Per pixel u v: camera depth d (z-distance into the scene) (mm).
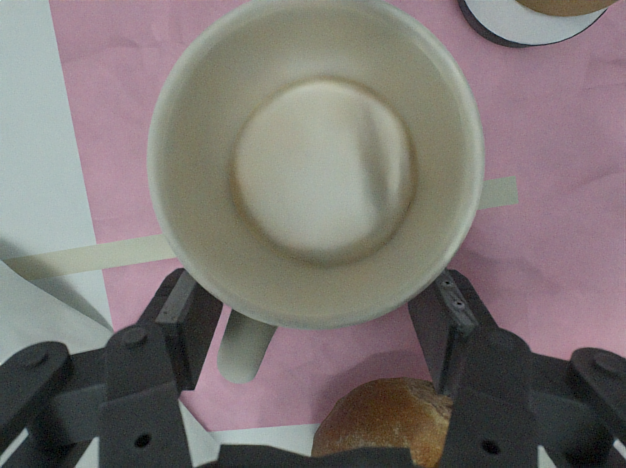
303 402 206
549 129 180
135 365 78
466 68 179
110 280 206
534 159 182
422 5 178
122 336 84
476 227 187
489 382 74
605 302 187
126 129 196
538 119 179
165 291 110
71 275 208
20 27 195
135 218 201
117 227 203
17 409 69
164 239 201
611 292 186
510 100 179
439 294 101
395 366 199
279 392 206
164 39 189
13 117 200
